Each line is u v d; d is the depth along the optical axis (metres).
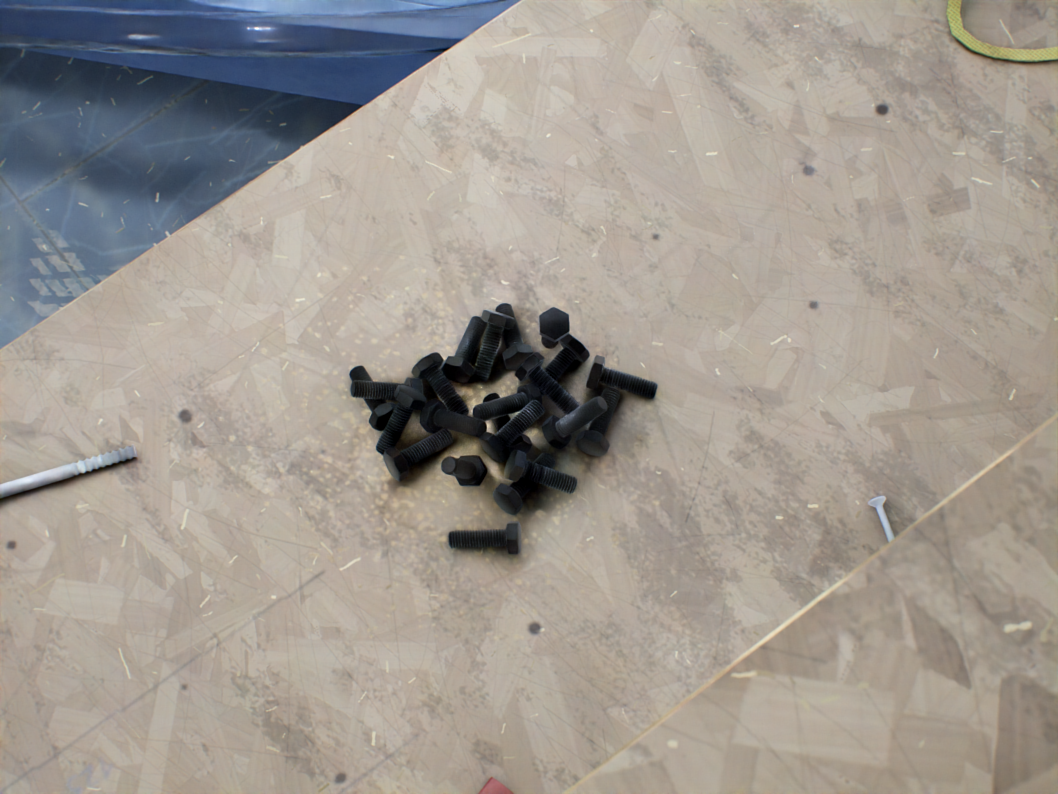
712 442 1.082
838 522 1.066
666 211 1.129
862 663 0.528
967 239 1.121
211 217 1.133
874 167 1.137
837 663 0.529
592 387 1.087
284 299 1.115
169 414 1.093
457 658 1.044
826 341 1.101
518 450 1.058
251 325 1.110
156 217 1.986
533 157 1.142
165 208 1.989
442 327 1.108
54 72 2.043
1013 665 0.528
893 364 1.096
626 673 1.040
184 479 1.080
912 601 0.534
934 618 0.532
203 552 1.066
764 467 1.077
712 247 1.121
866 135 1.144
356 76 1.902
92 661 1.047
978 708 0.524
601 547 1.063
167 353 1.105
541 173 1.139
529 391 1.079
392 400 1.093
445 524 1.069
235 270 1.121
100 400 1.096
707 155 1.141
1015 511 0.542
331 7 1.847
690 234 1.124
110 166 2.006
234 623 1.052
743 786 0.518
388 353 1.103
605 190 1.134
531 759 1.025
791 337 1.102
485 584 1.057
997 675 0.527
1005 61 1.158
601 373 1.082
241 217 1.132
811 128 1.146
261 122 2.020
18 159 2.010
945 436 1.081
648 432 1.085
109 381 1.100
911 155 1.139
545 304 1.111
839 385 1.092
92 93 2.034
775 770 0.519
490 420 1.088
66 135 2.018
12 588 1.061
